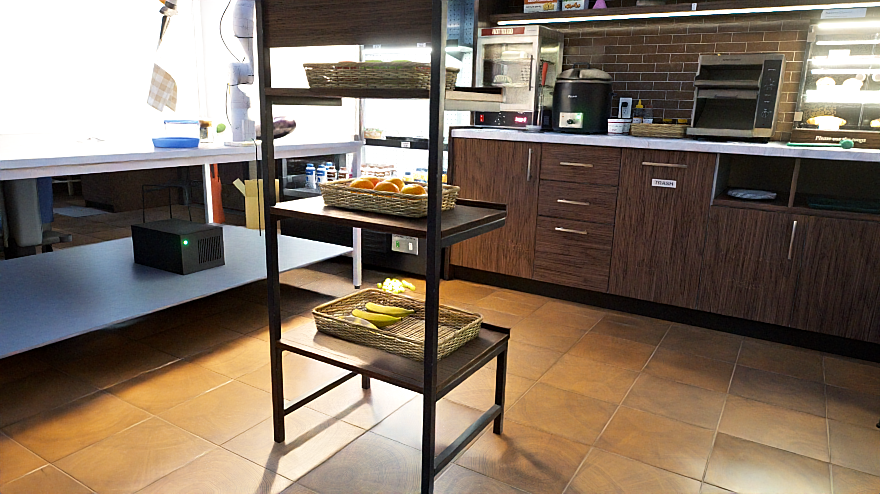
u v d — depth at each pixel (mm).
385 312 1869
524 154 3130
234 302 3036
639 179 2844
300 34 1459
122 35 3240
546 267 3186
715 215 2697
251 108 2501
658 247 2857
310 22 1435
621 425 1957
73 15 3010
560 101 3194
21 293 2387
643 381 2283
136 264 2852
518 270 3278
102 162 1962
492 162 3237
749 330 2768
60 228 4604
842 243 2461
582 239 3050
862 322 2476
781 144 2720
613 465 1734
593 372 2349
